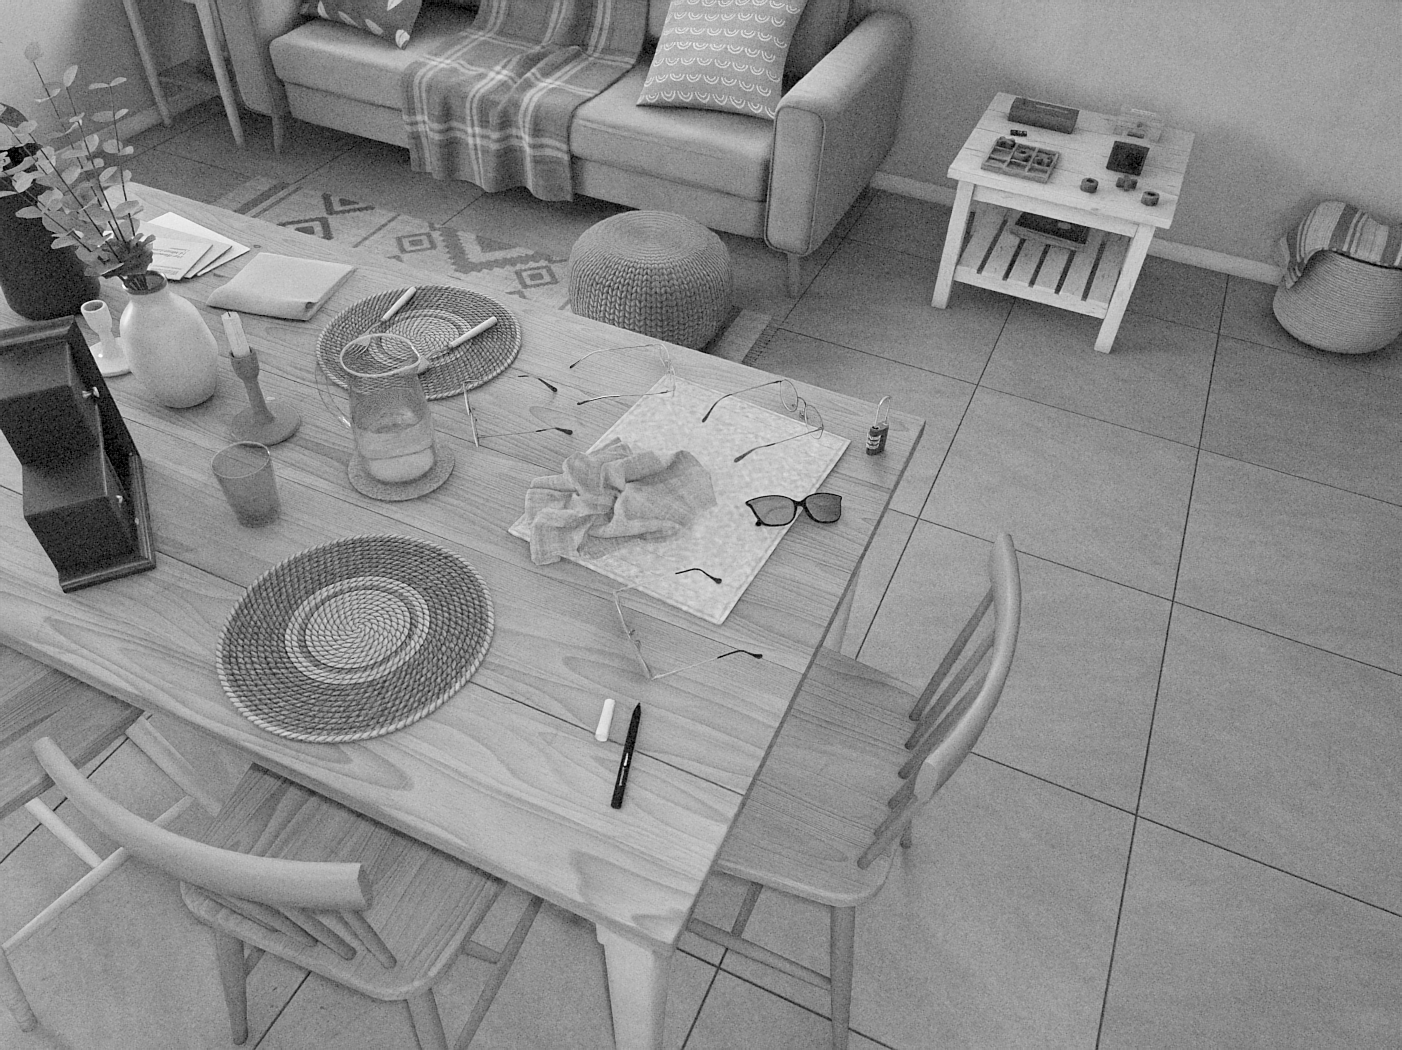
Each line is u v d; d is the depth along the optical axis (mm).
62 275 1631
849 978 1520
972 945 1780
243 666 1200
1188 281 3376
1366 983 1763
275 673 1195
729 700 1203
